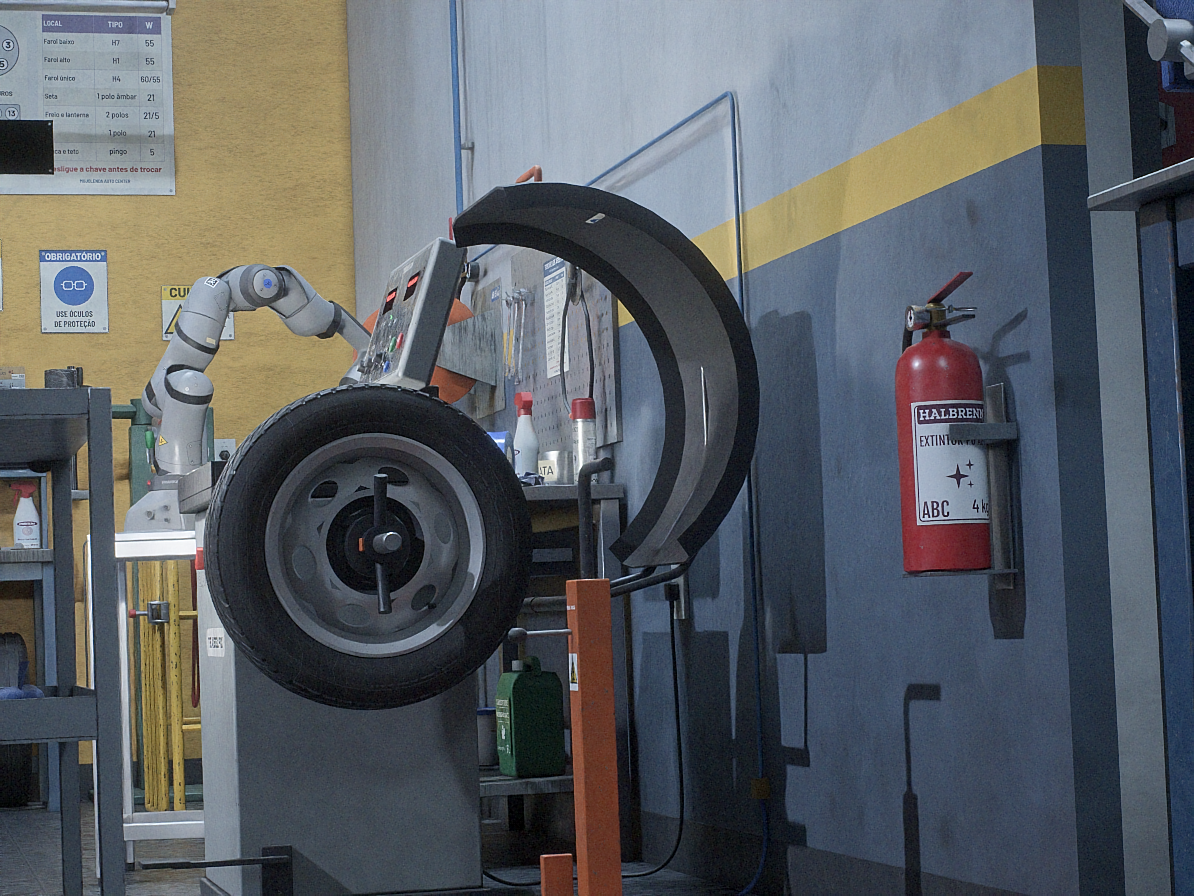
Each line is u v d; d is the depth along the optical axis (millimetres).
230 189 9091
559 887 4077
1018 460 3824
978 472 3810
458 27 7468
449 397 7038
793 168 4745
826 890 4645
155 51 9050
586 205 4529
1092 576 3694
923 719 4196
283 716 4804
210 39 9113
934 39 4096
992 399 3898
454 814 4879
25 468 3490
